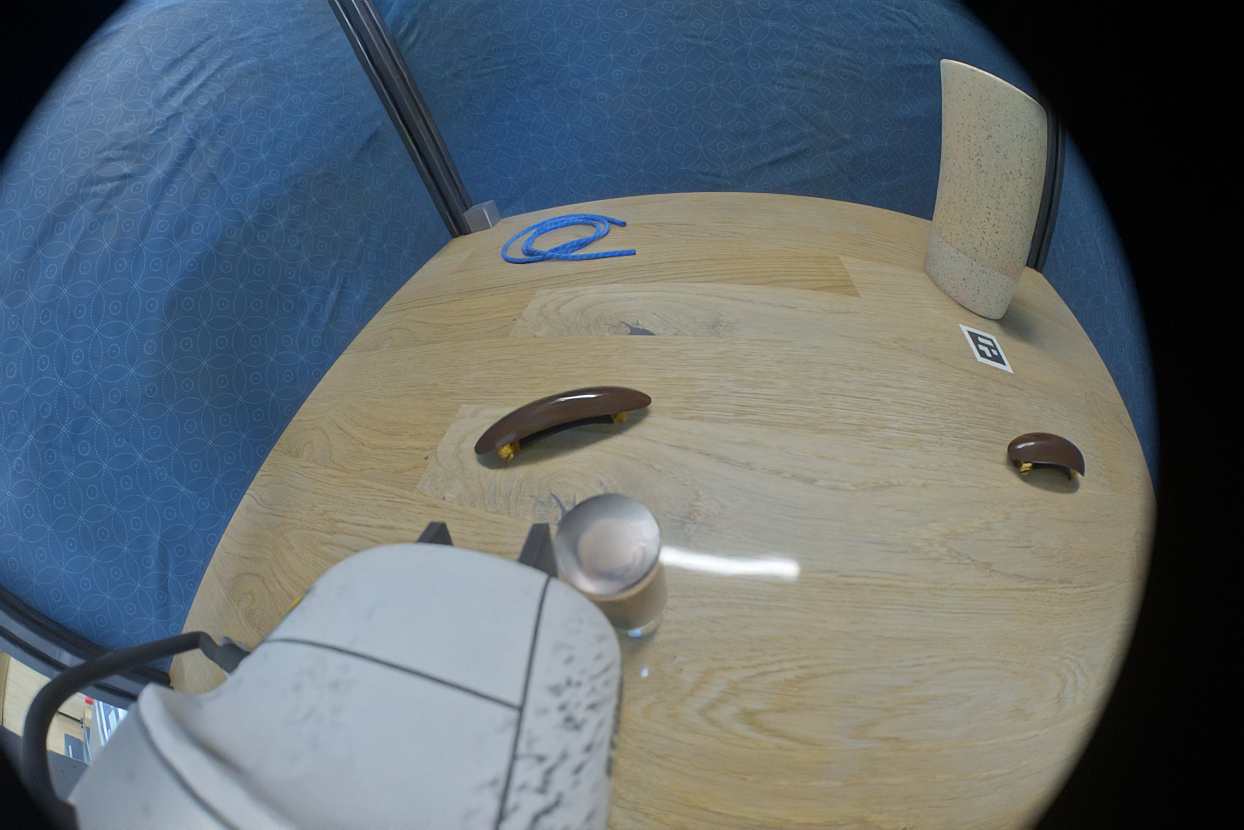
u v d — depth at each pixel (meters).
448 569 0.057
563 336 0.251
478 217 0.465
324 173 0.291
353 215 0.346
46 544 0.088
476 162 0.416
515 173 0.420
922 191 0.193
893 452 0.125
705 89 0.242
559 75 0.279
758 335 0.195
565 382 0.222
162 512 0.207
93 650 0.110
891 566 0.101
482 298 0.331
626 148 0.345
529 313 0.285
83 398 0.126
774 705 0.094
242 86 0.150
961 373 0.124
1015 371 0.100
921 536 0.100
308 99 0.227
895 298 0.173
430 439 0.233
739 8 0.134
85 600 0.119
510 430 0.183
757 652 0.108
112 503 0.159
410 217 0.426
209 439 0.250
